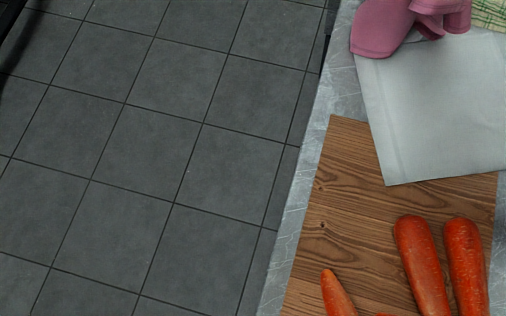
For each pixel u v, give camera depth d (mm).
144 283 1366
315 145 568
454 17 545
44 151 1543
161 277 1371
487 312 459
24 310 1346
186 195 1468
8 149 1550
